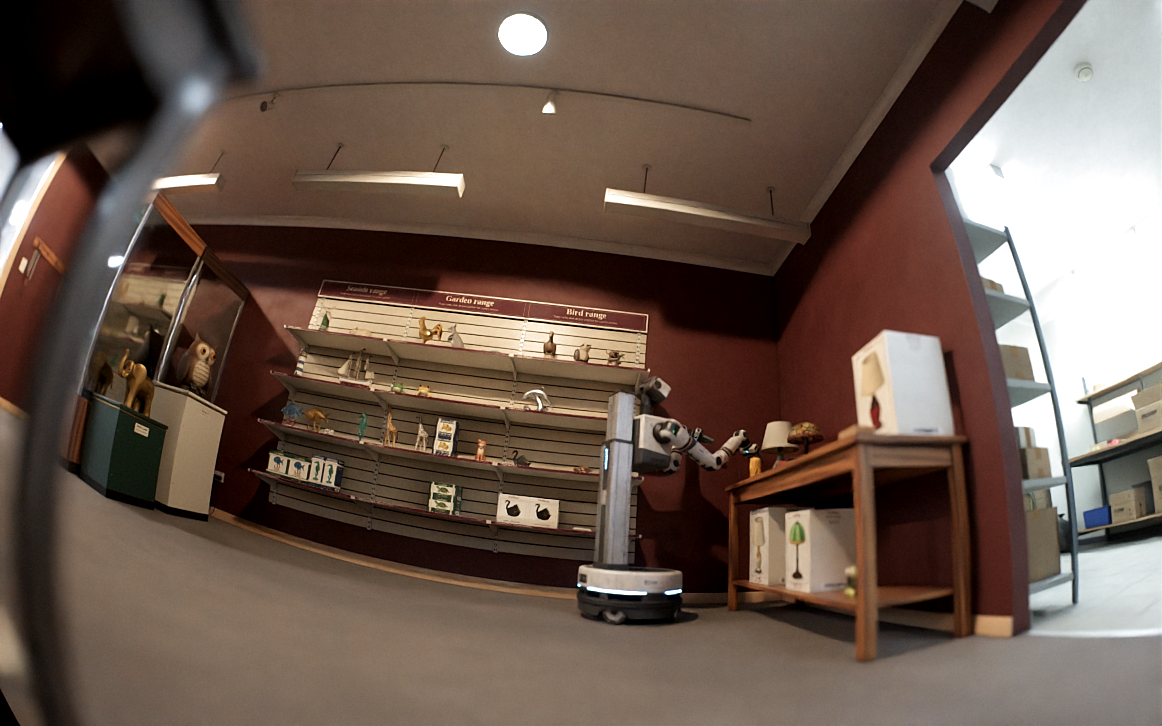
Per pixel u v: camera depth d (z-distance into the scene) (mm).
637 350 3409
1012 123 2261
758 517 2444
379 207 3146
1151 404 2584
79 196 1463
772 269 3935
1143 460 2965
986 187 2684
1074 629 975
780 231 2890
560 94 2328
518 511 2575
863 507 1391
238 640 571
